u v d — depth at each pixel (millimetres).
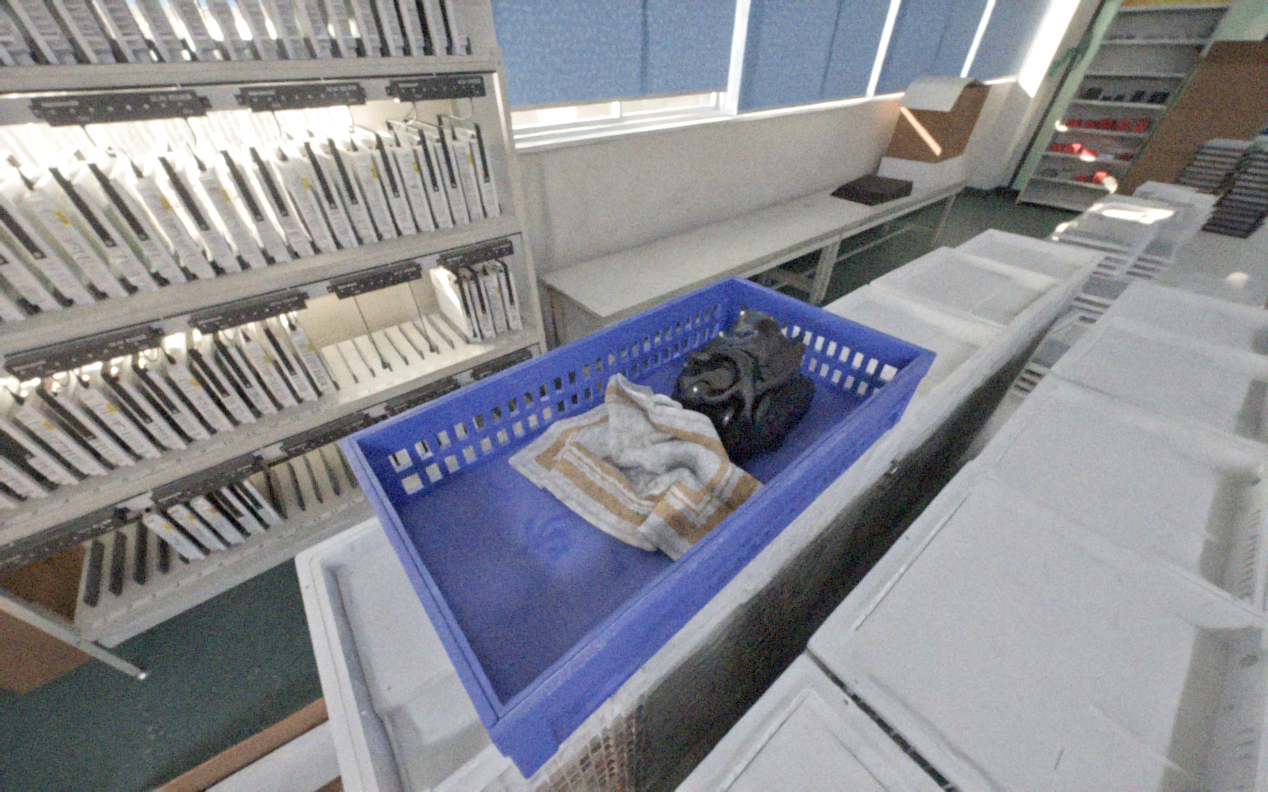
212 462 1467
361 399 1674
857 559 1091
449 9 1328
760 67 3047
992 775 341
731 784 342
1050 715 371
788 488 360
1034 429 689
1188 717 382
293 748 771
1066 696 382
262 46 1141
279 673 1689
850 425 408
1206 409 745
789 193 4048
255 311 1289
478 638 365
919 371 482
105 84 969
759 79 3094
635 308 2479
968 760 348
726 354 478
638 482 485
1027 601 446
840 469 489
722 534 319
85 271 1157
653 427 539
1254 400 762
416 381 1779
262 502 1713
